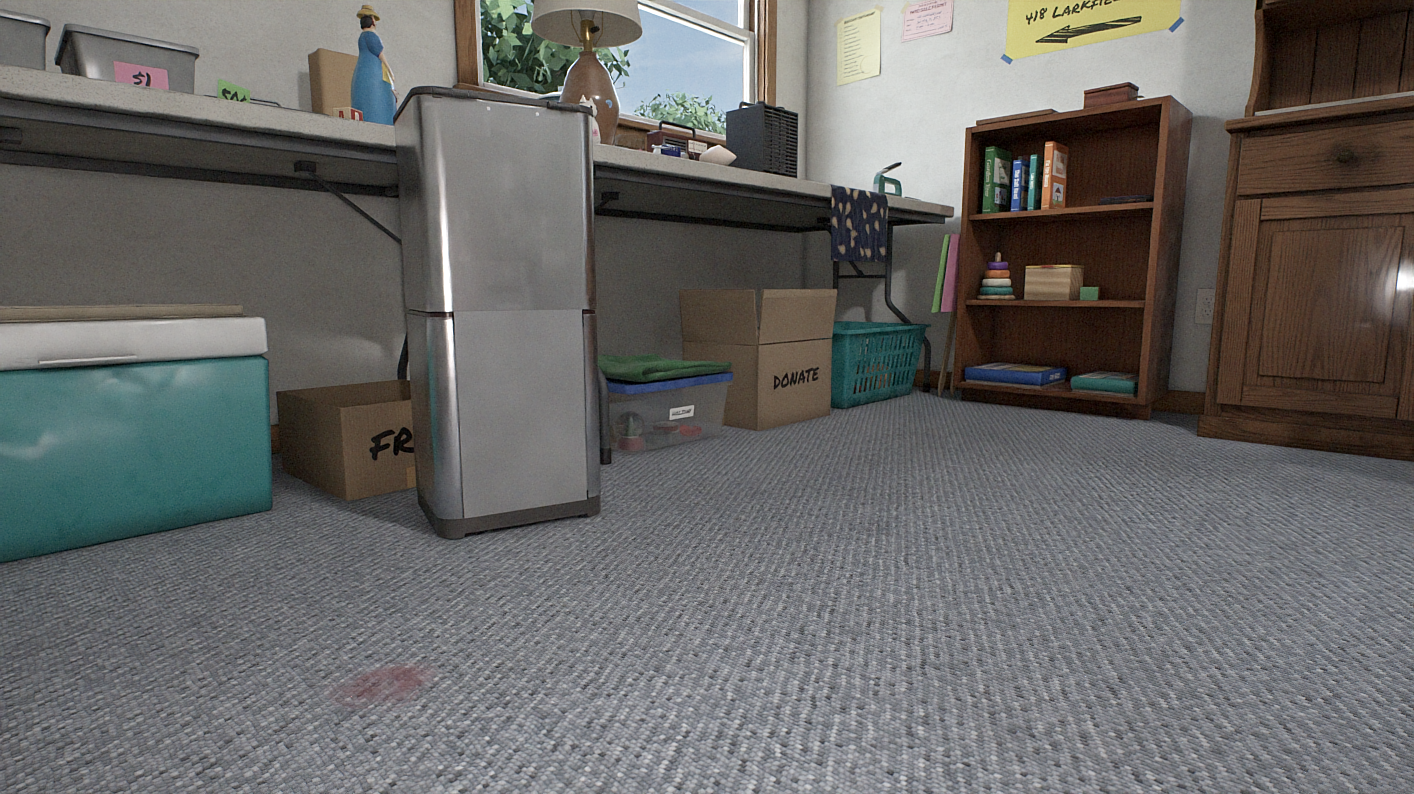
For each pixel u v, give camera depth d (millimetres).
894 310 2991
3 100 1038
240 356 1334
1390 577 1057
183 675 798
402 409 1516
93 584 1044
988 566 1103
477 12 2210
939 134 2930
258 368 1339
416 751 666
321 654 843
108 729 700
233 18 1727
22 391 1111
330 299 1944
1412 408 1733
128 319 1246
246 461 1346
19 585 1041
